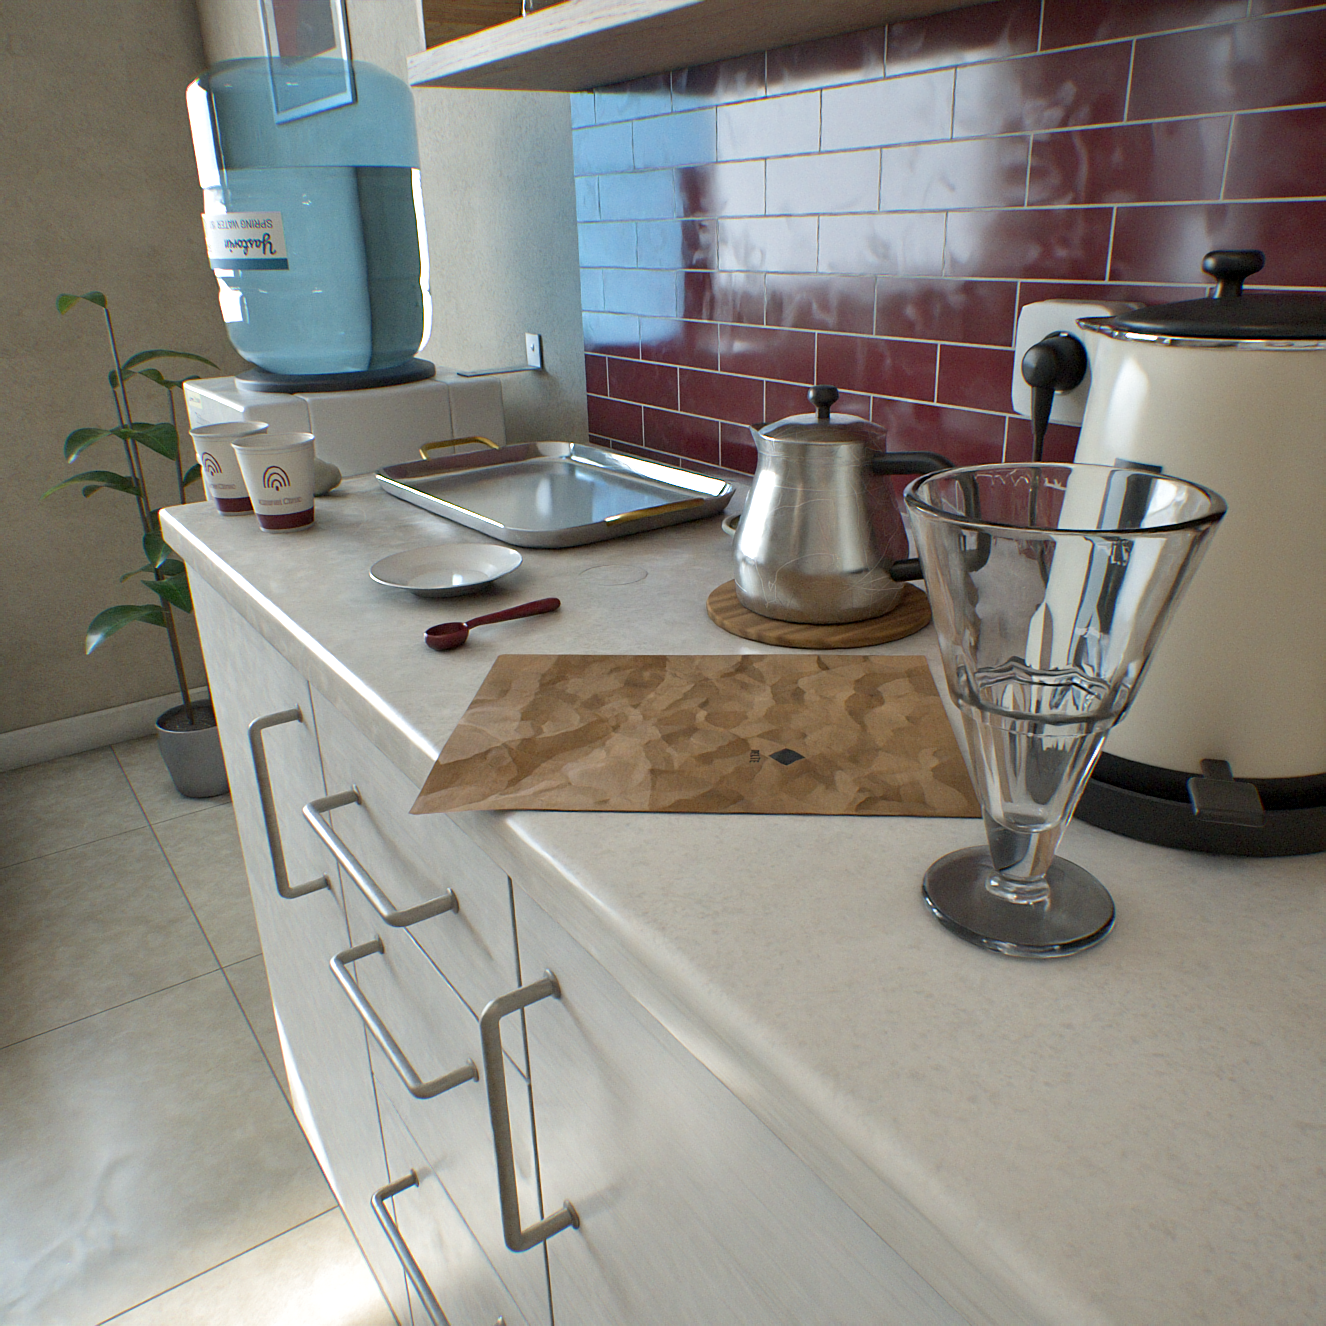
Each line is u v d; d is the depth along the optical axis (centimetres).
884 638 71.9
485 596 84.0
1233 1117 34.0
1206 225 70.2
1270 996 39.1
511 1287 76.9
